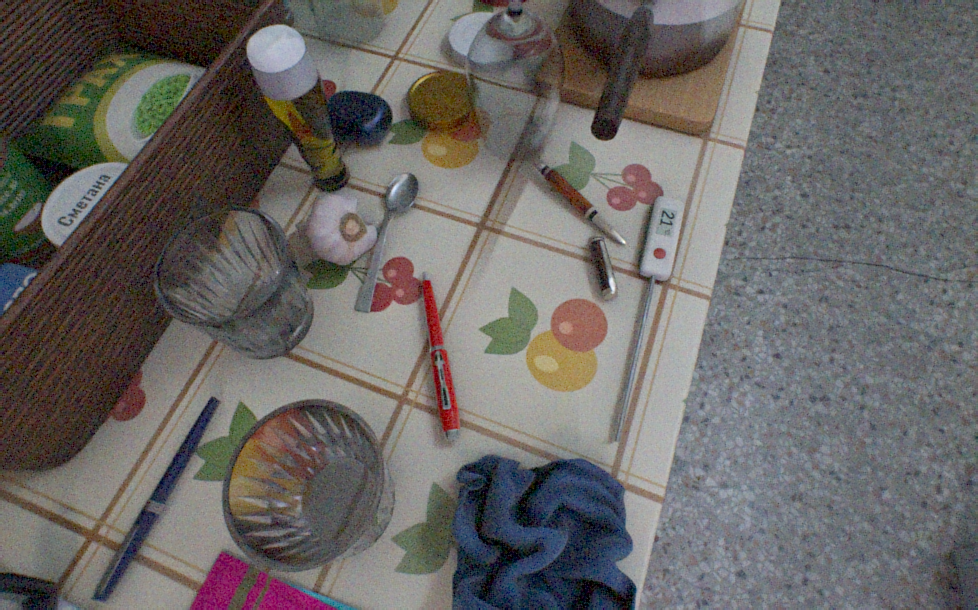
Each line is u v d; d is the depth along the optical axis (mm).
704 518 1069
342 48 592
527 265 467
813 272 1290
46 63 526
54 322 341
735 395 1171
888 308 1244
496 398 419
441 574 368
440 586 365
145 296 411
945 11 1645
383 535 379
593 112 539
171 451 410
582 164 512
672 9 463
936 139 1444
